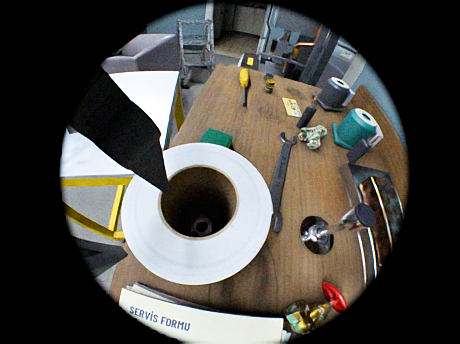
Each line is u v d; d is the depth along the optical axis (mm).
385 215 250
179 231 232
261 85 526
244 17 3644
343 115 514
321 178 333
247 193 165
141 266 197
